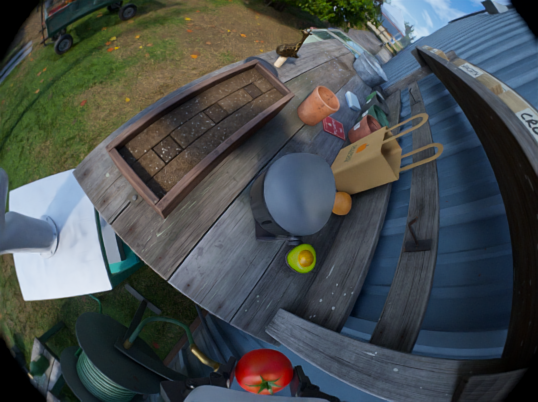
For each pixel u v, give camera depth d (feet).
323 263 1.609
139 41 3.724
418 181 1.333
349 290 1.161
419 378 0.318
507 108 0.237
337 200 1.649
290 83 1.987
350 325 1.138
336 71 2.743
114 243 2.154
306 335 0.934
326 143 2.014
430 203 1.084
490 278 0.541
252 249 1.328
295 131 1.814
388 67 9.437
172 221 1.098
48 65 1.638
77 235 1.030
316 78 2.315
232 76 1.253
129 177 0.744
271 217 0.948
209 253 1.172
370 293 1.321
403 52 9.541
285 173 0.883
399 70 6.105
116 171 0.954
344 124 2.326
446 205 1.236
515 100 0.224
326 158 1.950
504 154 0.359
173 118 0.971
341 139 2.190
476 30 1.743
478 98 0.448
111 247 2.112
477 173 1.052
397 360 0.460
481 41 1.496
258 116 1.211
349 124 2.398
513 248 0.351
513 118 0.208
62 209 0.971
